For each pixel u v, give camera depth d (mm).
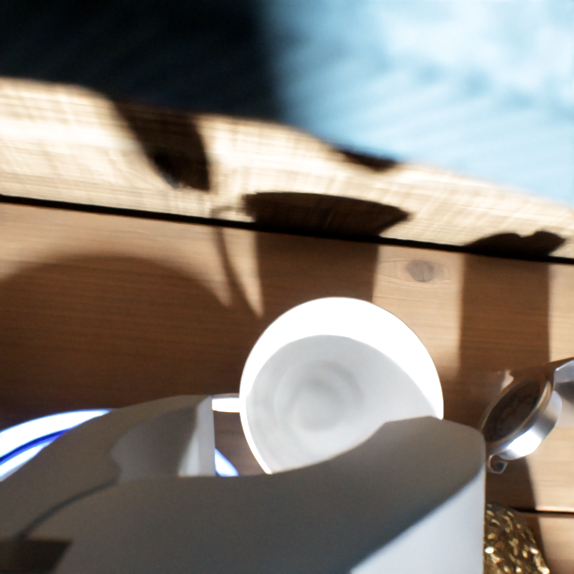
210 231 313
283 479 98
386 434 124
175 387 283
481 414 304
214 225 316
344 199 286
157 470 139
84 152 254
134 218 308
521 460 299
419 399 246
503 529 257
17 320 281
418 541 86
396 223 312
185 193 289
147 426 135
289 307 306
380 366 268
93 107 218
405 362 252
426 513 88
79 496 95
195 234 311
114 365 282
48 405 271
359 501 90
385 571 80
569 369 267
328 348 278
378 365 269
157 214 318
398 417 257
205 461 167
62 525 85
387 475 99
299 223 319
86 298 290
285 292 308
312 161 250
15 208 299
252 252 313
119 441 119
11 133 245
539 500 294
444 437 128
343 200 287
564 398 282
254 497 92
